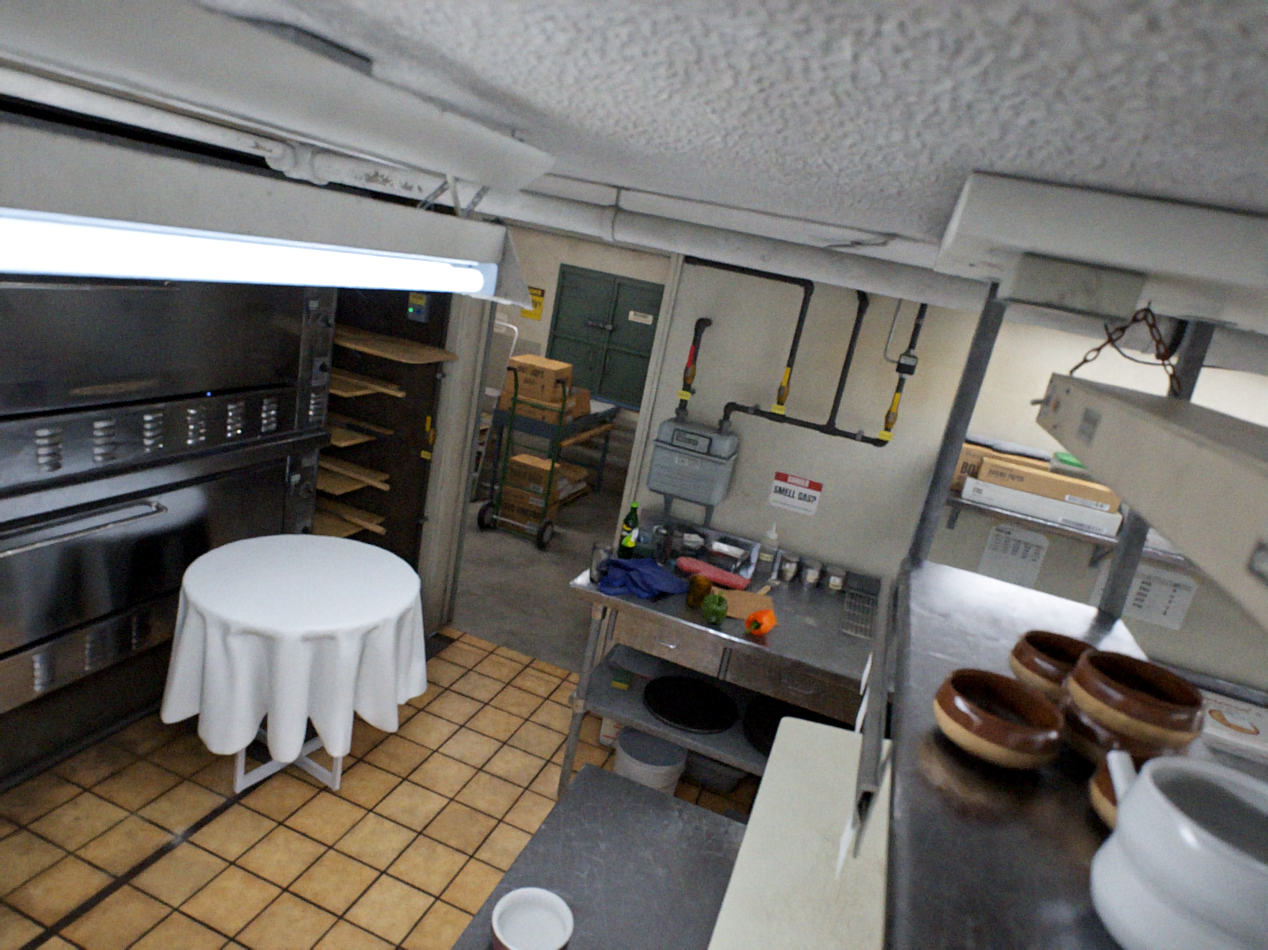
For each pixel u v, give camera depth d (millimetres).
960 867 579
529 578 4785
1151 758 693
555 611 4429
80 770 2626
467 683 3569
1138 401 693
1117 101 402
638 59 516
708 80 535
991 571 2960
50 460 2206
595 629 2756
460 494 3780
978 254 824
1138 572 2797
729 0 370
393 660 2561
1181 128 426
